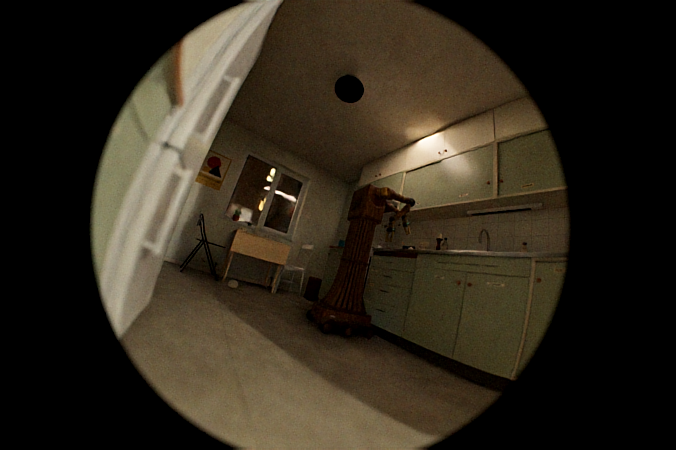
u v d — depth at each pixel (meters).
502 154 1.749
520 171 1.572
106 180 0.405
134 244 0.598
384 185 3.057
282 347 1.163
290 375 0.868
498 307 1.238
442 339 1.471
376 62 1.873
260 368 0.854
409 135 2.734
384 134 2.854
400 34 1.546
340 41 1.751
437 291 1.646
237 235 2.781
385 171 3.149
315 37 1.762
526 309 1.104
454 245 2.225
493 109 1.930
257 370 0.829
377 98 2.299
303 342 1.344
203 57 0.721
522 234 1.682
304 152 3.867
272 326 1.499
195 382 0.608
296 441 0.486
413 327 1.708
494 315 1.241
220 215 3.319
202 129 0.871
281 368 0.910
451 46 1.496
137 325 0.807
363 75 2.055
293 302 2.741
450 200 2.077
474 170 1.942
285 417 0.583
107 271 0.545
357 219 2.082
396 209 2.503
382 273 2.215
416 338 1.648
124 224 0.585
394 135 2.818
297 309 2.364
